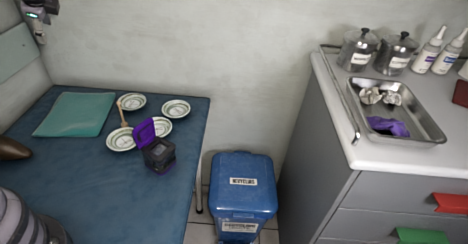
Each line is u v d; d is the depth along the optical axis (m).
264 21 0.802
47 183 0.641
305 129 0.891
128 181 0.663
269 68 0.911
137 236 0.561
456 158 0.507
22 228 0.394
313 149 0.788
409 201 0.588
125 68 0.940
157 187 0.656
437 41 0.701
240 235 1.148
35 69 0.907
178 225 0.589
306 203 0.812
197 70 0.931
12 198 0.407
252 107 1.032
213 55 0.888
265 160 1.121
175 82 0.970
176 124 0.837
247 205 0.955
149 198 0.632
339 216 0.648
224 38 0.845
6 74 0.779
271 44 0.851
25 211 0.410
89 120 0.815
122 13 0.806
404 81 0.723
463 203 0.544
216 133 1.141
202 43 0.860
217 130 1.128
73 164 0.689
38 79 0.925
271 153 1.212
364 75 0.733
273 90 0.973
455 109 0.636
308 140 0.846
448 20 0.773
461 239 0.696
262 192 0.997
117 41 0.871
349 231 0.698
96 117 0.827
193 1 0.772
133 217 0.593
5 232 0.370
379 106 0.615
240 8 0.779
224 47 0.866
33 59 0.877
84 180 0.655
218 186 1.003
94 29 0.846
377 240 0.725
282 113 1.046
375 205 0.606
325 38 0.828
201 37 0.846
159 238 0.560
